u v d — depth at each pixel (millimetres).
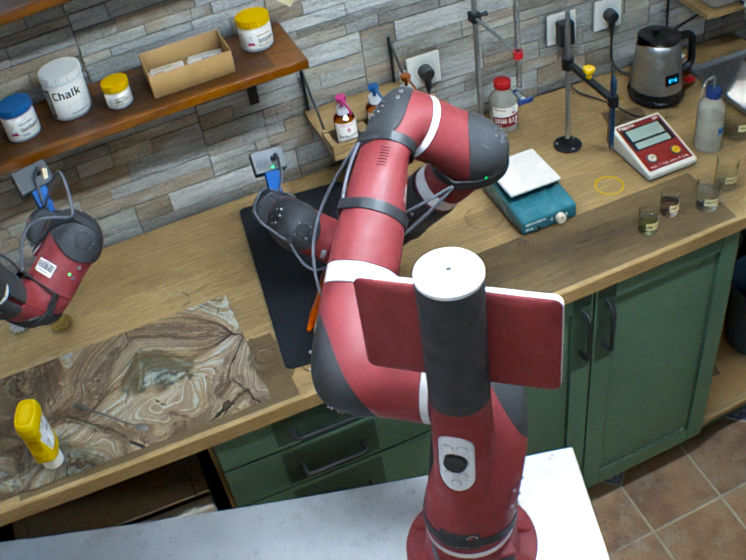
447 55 2217
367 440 1921
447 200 1595
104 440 1728
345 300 1340
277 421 1777
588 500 1506
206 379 1811
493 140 1490
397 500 1556
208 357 1853
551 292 1868
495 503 1302
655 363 2198
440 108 1460
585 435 2255
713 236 1949
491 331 1132
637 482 2543
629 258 1909
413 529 1499
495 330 1129
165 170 2109
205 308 1957
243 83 1821
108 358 1884
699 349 2243
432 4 2114
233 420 1730
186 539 1546
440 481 1288
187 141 2085
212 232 2138
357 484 2003
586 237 1972
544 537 1467
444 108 1464
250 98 2073
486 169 1505
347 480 1980
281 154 1899
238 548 1522
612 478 2565
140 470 1699
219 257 2072
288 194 1970
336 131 2047
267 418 1745
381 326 1184
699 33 2486
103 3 1811
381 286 1136
